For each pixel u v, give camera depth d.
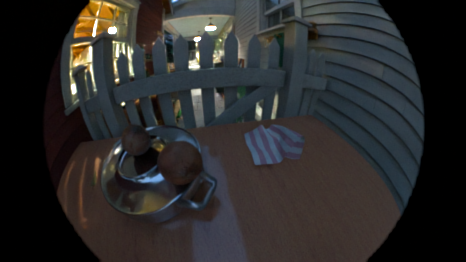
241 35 2.125
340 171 0.242
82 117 0.327
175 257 0.091
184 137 0.294
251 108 0.640
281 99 0.631
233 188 0.236
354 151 0.301
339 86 0.542
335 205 0.161
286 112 0.620
